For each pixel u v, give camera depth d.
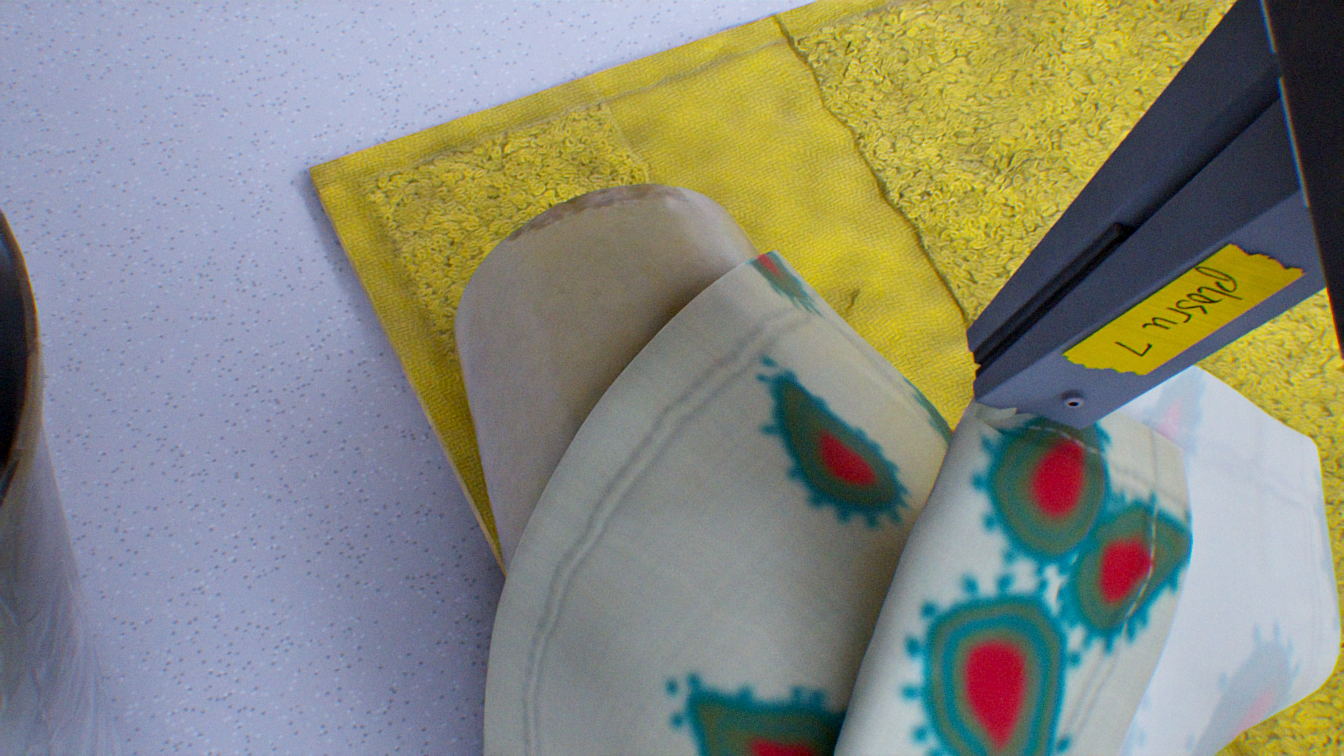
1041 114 0.574
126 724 0.501
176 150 0.574
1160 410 0.443
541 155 0.568
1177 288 0.382
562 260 0.485
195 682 0.506
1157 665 0.449
